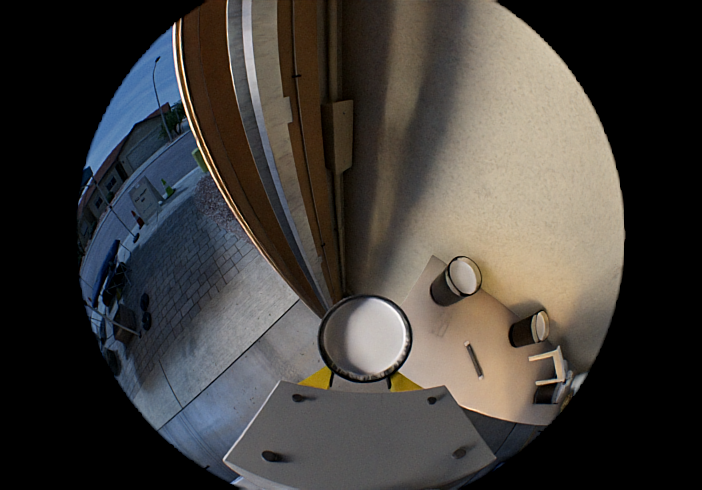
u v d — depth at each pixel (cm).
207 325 101.0
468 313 30.6
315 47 14.6
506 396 14.9
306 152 28.4
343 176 44.7
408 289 59.9
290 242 34.3
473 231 28.2
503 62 6.6
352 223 57.0
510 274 25.6
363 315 14.5
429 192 30.6
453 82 14.2
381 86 21.6
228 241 154.9
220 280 128.3
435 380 22.6
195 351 83.2
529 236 18.8
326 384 9.8
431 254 40.8
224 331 101.2
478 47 7.4
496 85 10.1
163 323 87.8
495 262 27.5
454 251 34.7
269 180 22.2
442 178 26.7
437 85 16.1
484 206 23.6
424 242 40.0
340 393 7.1
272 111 11.9
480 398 17.3
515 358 20.8
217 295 119.2
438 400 5.7
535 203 15.5
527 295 23.4
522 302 25.3
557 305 16.0
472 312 30.6
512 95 9.4
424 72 15.7
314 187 35.7
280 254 40.6
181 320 96.9
